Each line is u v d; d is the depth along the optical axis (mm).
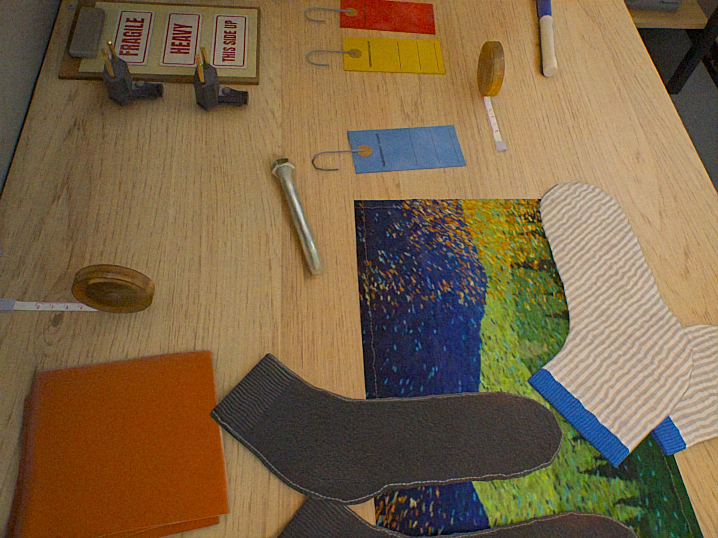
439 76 637
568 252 520
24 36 561
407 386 443
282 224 513
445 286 494
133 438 399
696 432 443
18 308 448
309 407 422
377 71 630
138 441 398
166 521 374
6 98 523
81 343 439
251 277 482
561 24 706
